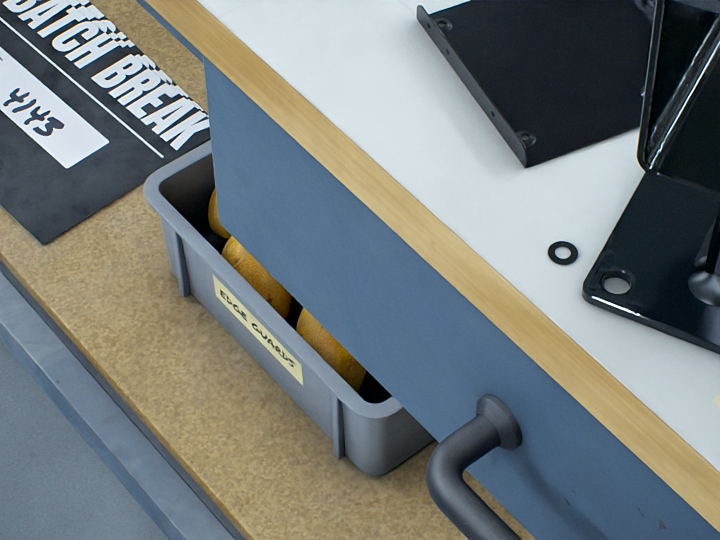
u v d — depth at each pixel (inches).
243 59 30.68
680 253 26.98
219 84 32.49
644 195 27.75
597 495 28.51
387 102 29.37
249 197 34.10
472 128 28.98
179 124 64.98
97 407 57.88
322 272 33.06
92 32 68.15
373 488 55.05
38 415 67.20
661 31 22.32
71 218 62.04
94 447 58.30
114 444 56.95
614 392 26.00
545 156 28.50
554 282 26.89
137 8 69.24
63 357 59.19
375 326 32.33
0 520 64.23
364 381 57.10
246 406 57.05
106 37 67.97
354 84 29.64
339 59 30.03
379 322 32.09
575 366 26.57
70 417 58.90
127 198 62.83
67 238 61.63
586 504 29.00
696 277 26.46
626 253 26.98
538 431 29.07
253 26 30.56
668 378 25.74
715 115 24.87
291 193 32.35
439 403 31.75
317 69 29.87
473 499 28.67
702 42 25.08
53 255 61.13
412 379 32.19
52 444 66.35
